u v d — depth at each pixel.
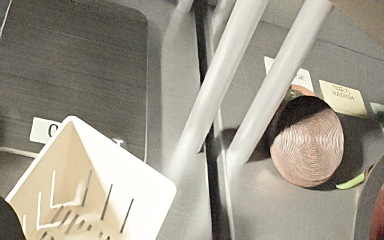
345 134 0.607
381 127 0.644
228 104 0.560
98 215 0.407
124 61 0.514
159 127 0.500
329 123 0.511
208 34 0.638
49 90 0.453
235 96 0.573
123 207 0.388
